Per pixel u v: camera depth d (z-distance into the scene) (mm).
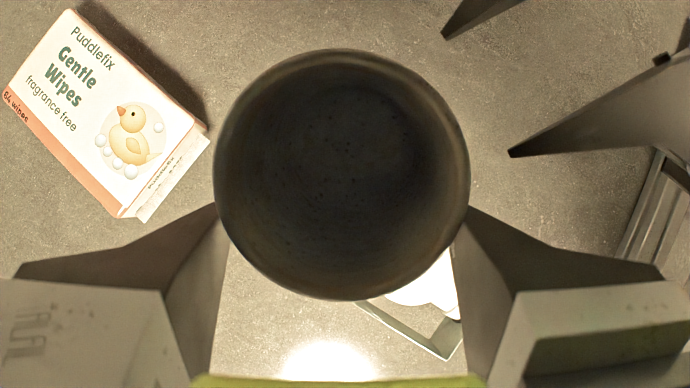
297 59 105
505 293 84
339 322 417
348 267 130
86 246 403
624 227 438
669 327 71
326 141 162
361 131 160
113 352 65
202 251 104
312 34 421
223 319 410
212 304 111
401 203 151
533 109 433
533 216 431
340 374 415
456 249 123
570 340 70
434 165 132
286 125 150
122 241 405
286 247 131
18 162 399
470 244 109
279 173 150
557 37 437
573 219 434
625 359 74
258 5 419
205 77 414
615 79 441
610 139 112
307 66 106
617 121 110
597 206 436
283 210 143
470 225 113
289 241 134
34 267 83
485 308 96
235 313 411
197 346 97
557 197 433
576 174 435
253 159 131
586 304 75
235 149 118
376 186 164
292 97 135
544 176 432
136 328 69
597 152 437
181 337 87
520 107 433
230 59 416
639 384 70
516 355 77
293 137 159
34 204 400
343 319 417
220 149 112
